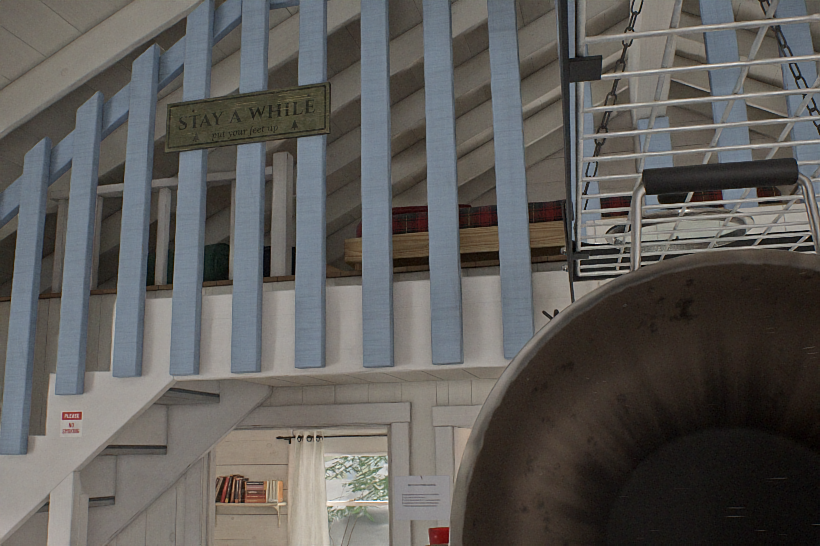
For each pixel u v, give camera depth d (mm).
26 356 2661
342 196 5689
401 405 3144
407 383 3177
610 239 984
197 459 3289
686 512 444
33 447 2626
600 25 5385
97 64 3233
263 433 6656
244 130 2617
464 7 4329
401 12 4214
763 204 3224
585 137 621
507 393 422
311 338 2428
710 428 461
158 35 3511
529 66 5432
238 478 6470
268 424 3259
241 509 6563
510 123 2420
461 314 2354
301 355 2425
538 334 426
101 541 3306
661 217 893
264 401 3305
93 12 3214
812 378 441
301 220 2519
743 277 431
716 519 439
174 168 4491
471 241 3486
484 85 5370
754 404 454
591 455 453
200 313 2568
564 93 534
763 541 430
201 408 3322
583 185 2326
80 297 2656
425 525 3043
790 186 6053
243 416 3272
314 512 6251
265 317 2522
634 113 2310
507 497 428
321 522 6273
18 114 3280
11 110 3294
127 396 2581
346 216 6189
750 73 5753
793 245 970
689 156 6287
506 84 2450
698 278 434
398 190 6221
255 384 3287
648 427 460
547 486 442
